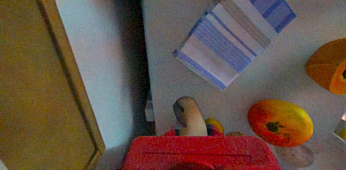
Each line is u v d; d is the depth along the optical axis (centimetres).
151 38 30.4
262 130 30.7
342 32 30.4
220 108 38.6
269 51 32.0
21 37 10.0
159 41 30.7
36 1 11.3
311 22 29.4
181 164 14.9
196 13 28.4
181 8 28.0
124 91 34.1
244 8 26.7
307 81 35.4
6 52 9.0
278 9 26.8
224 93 36.6
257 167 13.4
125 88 34.9
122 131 31.5
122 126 31.6
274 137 29.0
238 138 18.9
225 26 28.4
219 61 31.2
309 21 29.3
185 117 30.0
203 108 38.6
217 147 17.8
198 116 30.1
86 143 16.9
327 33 30.4
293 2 27.8
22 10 10.2
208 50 30.1
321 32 30.3
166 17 28.6
